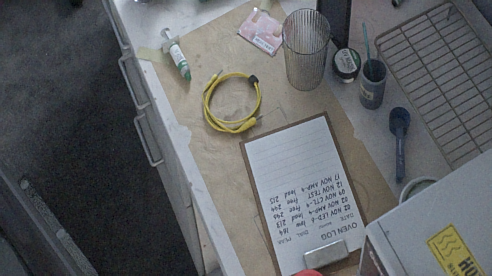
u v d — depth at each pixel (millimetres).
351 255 1038
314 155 1124
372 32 1249
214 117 1163
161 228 1971
